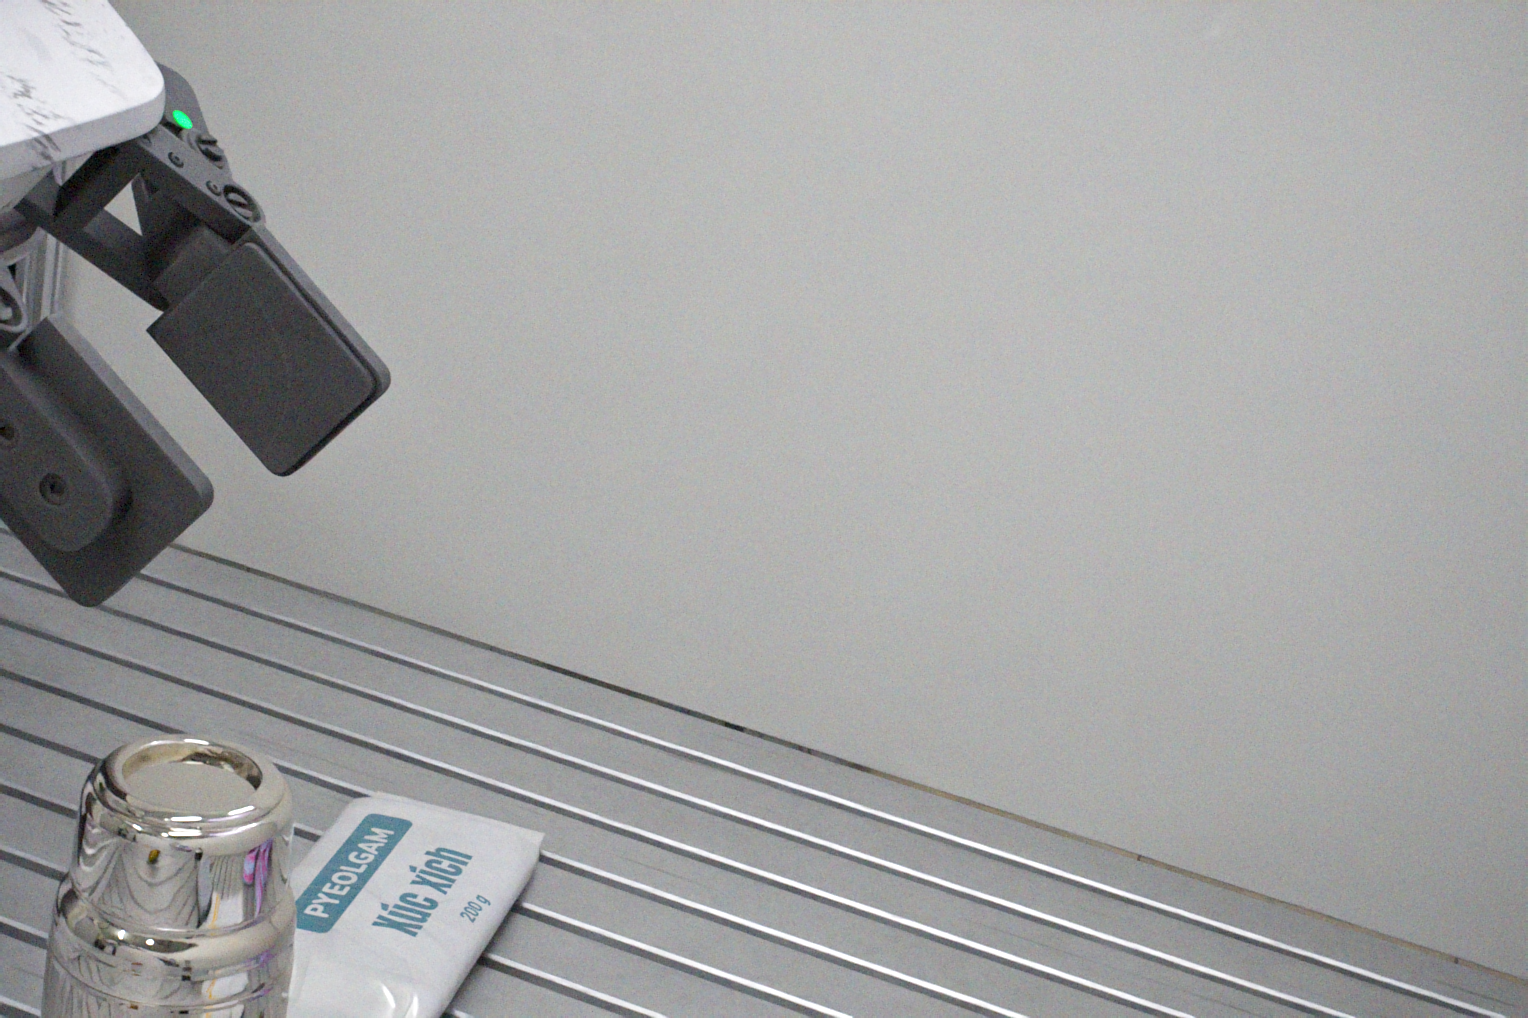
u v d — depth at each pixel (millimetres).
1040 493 1237
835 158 1223
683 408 1288
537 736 1277
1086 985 1149
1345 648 1209
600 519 1322
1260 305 1175
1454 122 1123
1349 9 1124
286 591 1385
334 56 1296
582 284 1287
